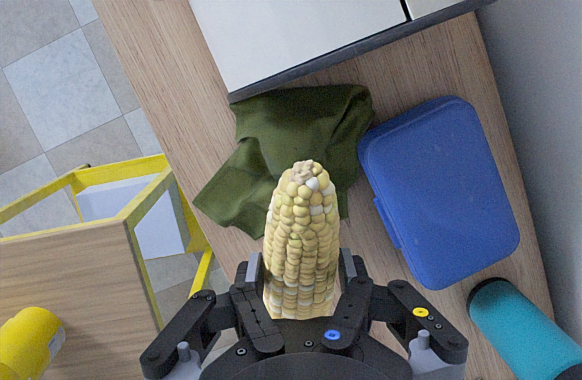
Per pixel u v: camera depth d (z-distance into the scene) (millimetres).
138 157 1398
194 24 486
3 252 645
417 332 191
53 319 669
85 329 688
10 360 550
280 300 264
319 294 256
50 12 1261
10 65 1291
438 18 330
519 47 487
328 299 271
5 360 544
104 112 1353
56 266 657
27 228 1431
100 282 668
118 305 680
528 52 473
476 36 511
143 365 168
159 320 722
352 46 339
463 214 488
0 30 1261
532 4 427
